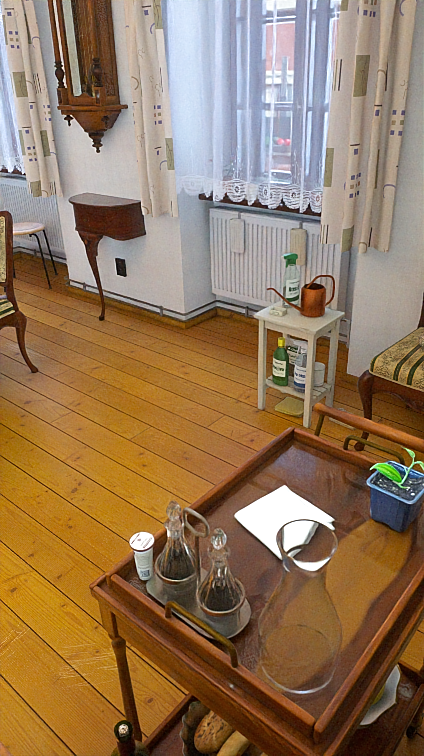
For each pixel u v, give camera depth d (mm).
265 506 1033
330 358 2624
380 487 978
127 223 3453
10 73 3560
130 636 899
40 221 4609
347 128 2350
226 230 3391
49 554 1966
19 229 4333
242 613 827
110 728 1430
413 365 2154
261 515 1013
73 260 4187
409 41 2072
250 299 3468
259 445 2506
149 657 883
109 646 1640
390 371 2191
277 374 2664
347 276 3077
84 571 1894
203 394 2914
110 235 3462
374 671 761
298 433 1219
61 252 4576
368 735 1181
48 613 1748
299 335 2444
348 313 3204
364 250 2449
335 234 2568
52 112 3701
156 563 862
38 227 4304
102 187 3666
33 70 3506
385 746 1160
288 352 2720
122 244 3755
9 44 3384
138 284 3808
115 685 1533
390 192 2338
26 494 2253
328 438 2538
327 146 2385
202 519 764
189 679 820
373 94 2245
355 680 718
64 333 3652
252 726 751
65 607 1766
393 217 2494
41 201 4490
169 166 3025
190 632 787
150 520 2104
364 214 2370
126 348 3427
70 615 1739
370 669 764
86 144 3608
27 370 3207
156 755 1159
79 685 1535
